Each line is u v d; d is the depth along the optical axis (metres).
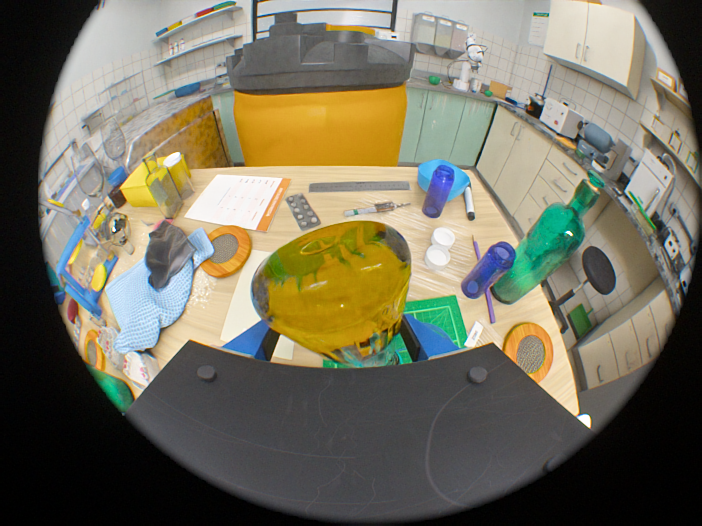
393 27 1.657
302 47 0.522
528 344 0.176
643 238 0.338
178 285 0.197
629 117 0.571
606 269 0.561
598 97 0.839
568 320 0.835
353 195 0.404
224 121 1.545
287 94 0.632
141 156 0.467
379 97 0.752
